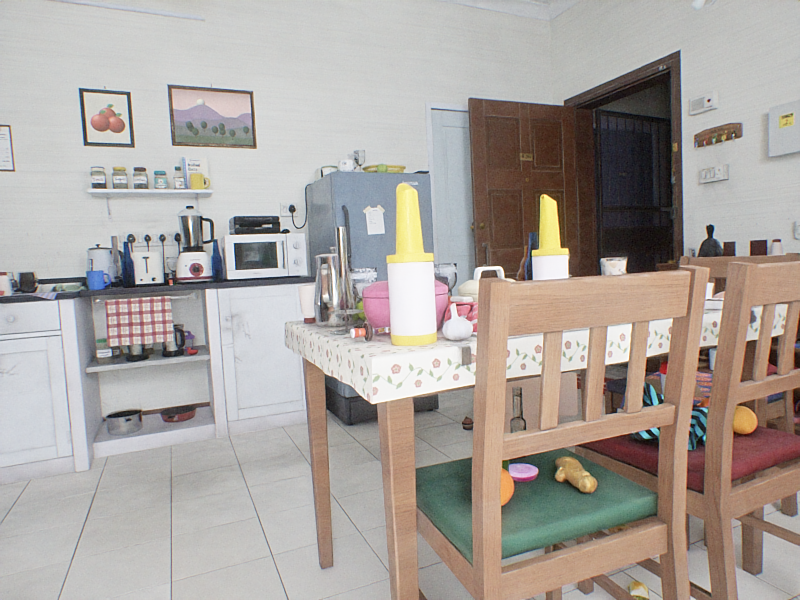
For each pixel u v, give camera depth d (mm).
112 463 2615
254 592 1513
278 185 3443
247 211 3371
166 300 2722
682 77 3222
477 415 811
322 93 3533
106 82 3019
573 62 4061
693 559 1560
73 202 2981
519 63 4163
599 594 1423
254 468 2462
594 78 3878
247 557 1699
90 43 2979
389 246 3039
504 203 3897
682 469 968
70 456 2515
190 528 1911
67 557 1754
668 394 960
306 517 1954
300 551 1721
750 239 2917
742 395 1057
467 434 2794
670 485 970
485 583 830
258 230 3085
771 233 2812
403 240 1033
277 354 3050
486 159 3828
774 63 2733
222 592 1520
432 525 1032
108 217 3053
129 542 1831
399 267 1020
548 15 4227
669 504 975
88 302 2911
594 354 857
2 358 2385
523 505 1004
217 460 2589
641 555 963
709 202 3124
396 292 1030
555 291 797
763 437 1290
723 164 2991
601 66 3807
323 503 1600
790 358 1121
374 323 1196
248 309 2972
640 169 4477
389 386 929
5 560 1755
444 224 3967
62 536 1898
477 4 3965
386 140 3735
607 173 4290
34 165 2898
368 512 1970
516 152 3921
